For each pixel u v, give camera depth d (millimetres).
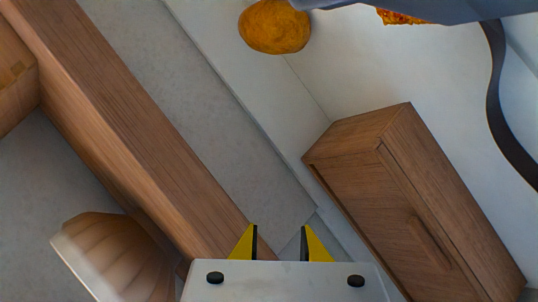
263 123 795
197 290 183
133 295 507
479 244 685
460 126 618
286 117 809
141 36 749
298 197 822
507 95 533
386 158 639
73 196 702
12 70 446
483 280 684
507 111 547
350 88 737
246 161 795
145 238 548
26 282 673
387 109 693
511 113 544
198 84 776
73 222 550
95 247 512
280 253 827
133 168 443
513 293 703
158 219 527
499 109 548
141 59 747
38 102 630
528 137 547
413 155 654
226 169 783
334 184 786
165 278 546
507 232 680
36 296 676
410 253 748
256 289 185
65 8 407
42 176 689
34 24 398
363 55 668
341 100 775
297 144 813
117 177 552
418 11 409
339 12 648
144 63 748
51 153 695
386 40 618
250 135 800
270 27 666
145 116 425
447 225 667
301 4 382
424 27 559
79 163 708
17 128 681
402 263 789
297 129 815
